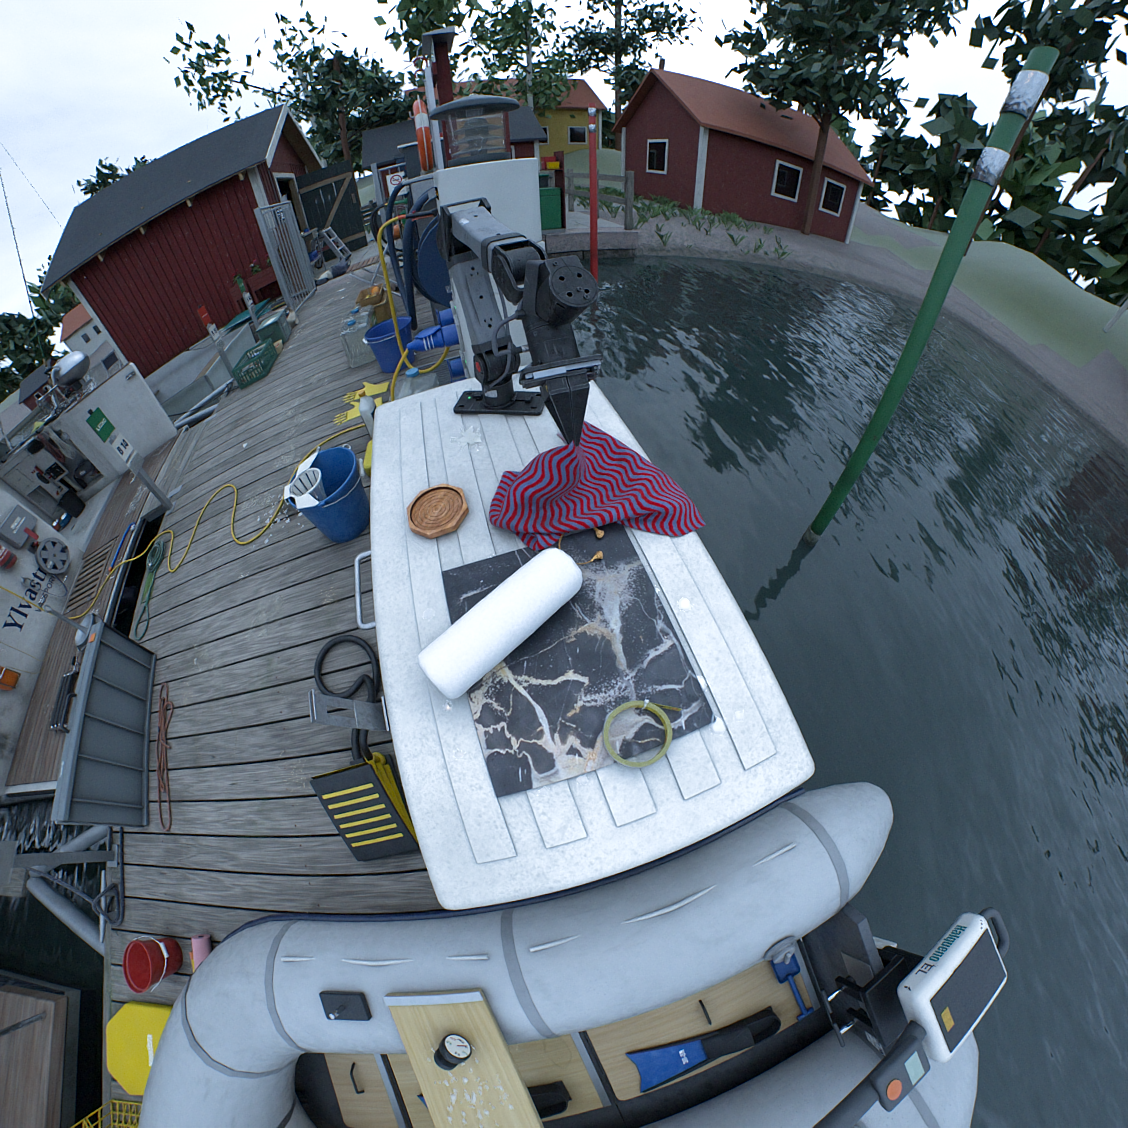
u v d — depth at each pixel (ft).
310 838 2.486
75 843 1.756
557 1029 1.114
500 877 1.157
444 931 1.641
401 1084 1.094
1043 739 3.263
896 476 6.970
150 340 10.413
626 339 9.715
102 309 7.563
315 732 3.093
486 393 2.456
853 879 1.459
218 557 4.276
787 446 7.310
